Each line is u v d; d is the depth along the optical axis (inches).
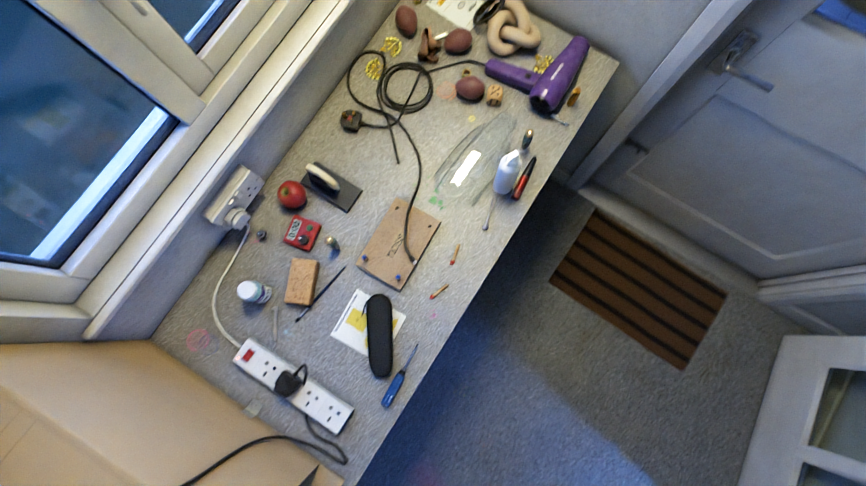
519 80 45.99
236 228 41.47
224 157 37.71
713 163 60.27
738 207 65.51
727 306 78.84
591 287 79.34
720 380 76.58
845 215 55.38
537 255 80.75
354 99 47.45
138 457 26.87
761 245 70.64
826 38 38.58
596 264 80.08
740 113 50.54
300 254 44.65
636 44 45.90
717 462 74.24
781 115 47.37
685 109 54.09
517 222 45.07
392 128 47.01
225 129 38.17
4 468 25.38
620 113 56.73
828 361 66.96
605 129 61.48
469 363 77.41
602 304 78.79
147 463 26.84
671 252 80.66
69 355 32.69
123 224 35.37
